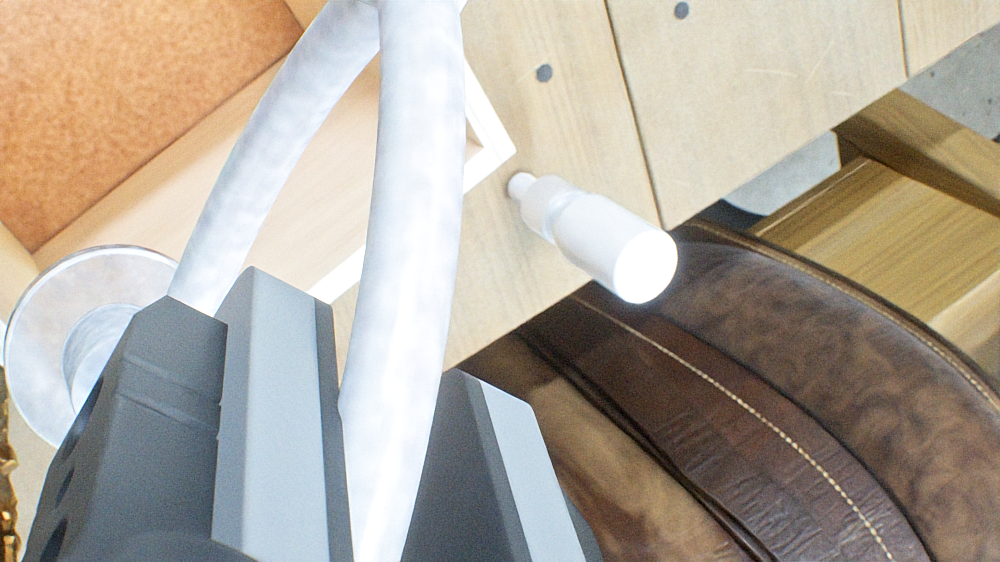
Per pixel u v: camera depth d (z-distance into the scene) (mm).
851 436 543
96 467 65
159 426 71
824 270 630
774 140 511
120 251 156
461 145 84
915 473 524
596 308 658
